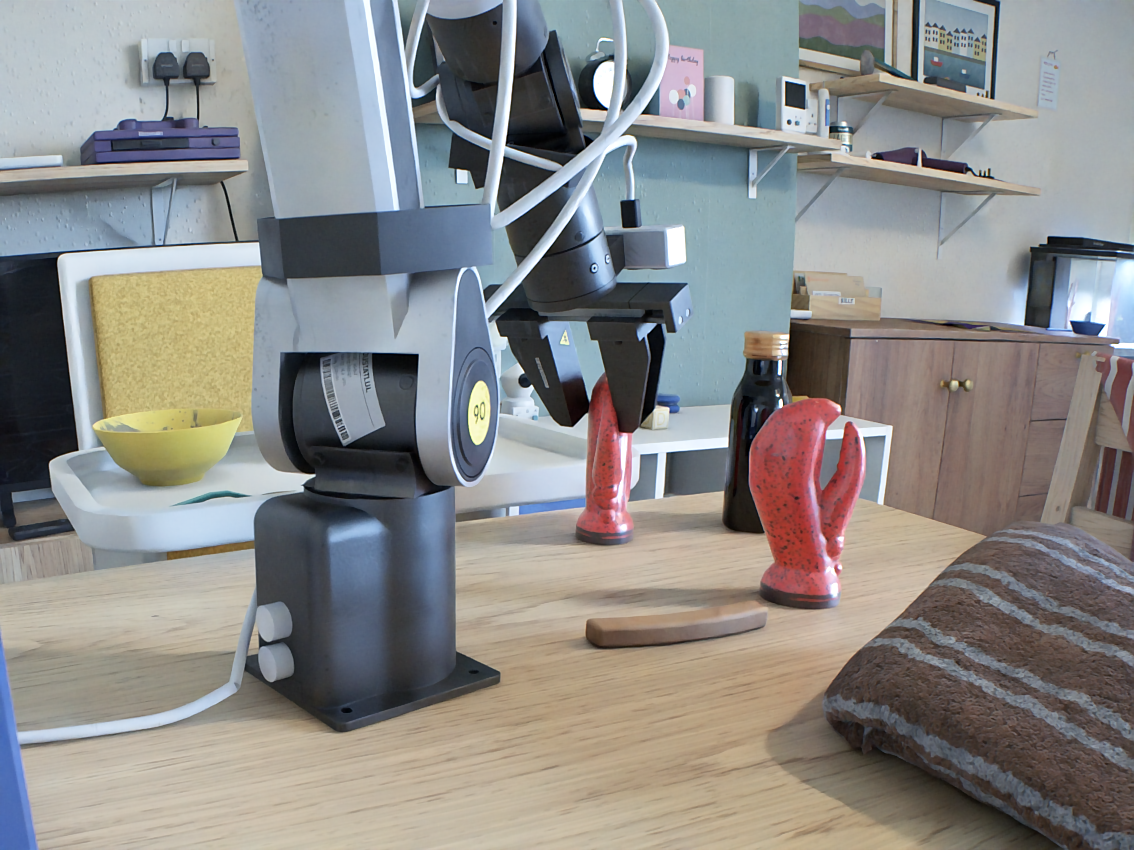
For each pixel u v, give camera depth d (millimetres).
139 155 1604
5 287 1674
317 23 315
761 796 340
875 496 1873
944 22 2257
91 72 1732
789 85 1761
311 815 348
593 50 1716
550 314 599
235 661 433
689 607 530
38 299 1700
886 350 2025
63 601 589
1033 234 2629
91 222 1834
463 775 369
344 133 336
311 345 396
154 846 333
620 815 336
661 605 535
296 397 408
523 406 1725
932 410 2135
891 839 307
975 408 2185
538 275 563
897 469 2157
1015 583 355
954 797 328
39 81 1709
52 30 1681
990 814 315
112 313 1084
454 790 359
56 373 1756
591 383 1966
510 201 539
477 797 353
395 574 414
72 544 1679
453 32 449
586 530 655
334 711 417
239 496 727
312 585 402
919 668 340
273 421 414
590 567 605
